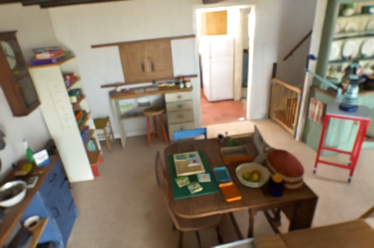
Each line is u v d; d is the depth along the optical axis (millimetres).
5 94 1992
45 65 2362
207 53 4832
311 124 3194
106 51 3453
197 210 1463
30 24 2600
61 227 2033
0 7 2090
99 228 2297
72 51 3390
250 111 4203
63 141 2761
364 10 2735
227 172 1762
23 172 1843
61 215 2065
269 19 3561
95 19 3250
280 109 3834
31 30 2606
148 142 3657
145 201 2592
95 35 3339
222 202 1506
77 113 2879
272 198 1499
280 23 3609
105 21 3278
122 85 3656
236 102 5185
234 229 2156
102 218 2414
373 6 2583
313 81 3066
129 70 3589
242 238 1904
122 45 3419
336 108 2495
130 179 2977
